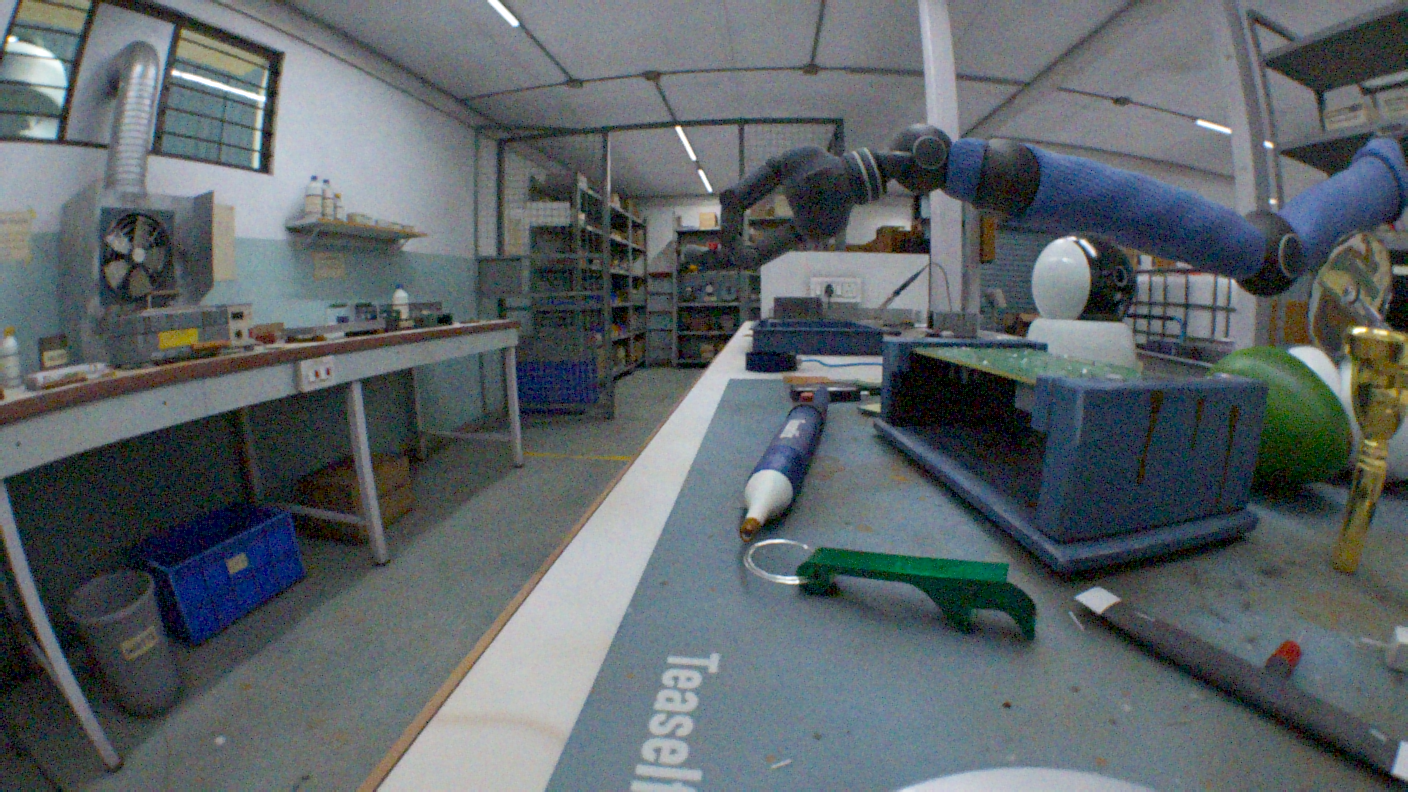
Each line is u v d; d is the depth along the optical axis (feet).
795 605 0.442
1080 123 10.341
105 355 2.876
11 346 1.791
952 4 6.354
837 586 0.470
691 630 0.407
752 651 0.378
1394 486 0.444
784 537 0.581
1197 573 0.400
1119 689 0.280
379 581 4.906
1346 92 4.195
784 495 0.601
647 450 0.957
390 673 3.516
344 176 7.003
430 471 8.630
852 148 14.692
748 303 12.056
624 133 13.373
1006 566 0.379
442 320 7.285
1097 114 9.569
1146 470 0.431
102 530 3.165
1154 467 0.431
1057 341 0.933
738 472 0.811
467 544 5.956
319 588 4.593
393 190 8.285
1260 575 0.363
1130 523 0.440
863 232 21.694
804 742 0.282
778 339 2.562
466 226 10.900
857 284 6.027
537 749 0.279
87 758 1.393
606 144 11.581
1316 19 3.089
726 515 0.646
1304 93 5.161
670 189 21.017
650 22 7.431
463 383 11.072
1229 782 0.165
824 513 0.645
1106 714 0.260
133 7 2.657
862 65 8.926
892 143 1.692
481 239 11.603
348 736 2.760
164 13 3.159
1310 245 1.329
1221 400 0.422
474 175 10.539
